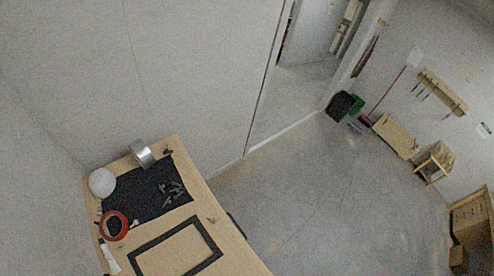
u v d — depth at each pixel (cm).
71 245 23.8
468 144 118.3
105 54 34.3
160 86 55.2
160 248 39.0
